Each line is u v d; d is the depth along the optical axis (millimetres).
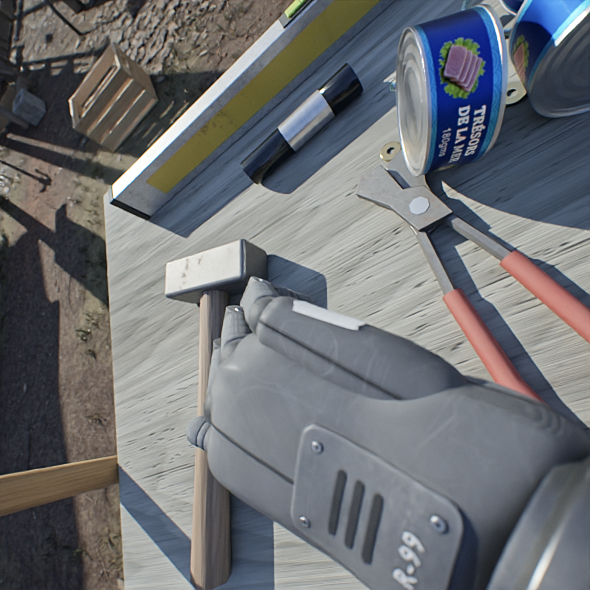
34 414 1987
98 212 2136
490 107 169
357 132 287
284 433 89
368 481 74
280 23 291
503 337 198
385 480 72
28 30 4272
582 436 68
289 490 91
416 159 217
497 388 80
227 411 103
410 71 196
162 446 326
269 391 92
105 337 1775
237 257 274
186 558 282
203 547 242
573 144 201
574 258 189
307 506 86
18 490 252
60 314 2096
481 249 215
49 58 3493
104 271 1930
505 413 70
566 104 196
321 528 85
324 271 273
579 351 178
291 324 96
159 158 357
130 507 330
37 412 1974
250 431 97
